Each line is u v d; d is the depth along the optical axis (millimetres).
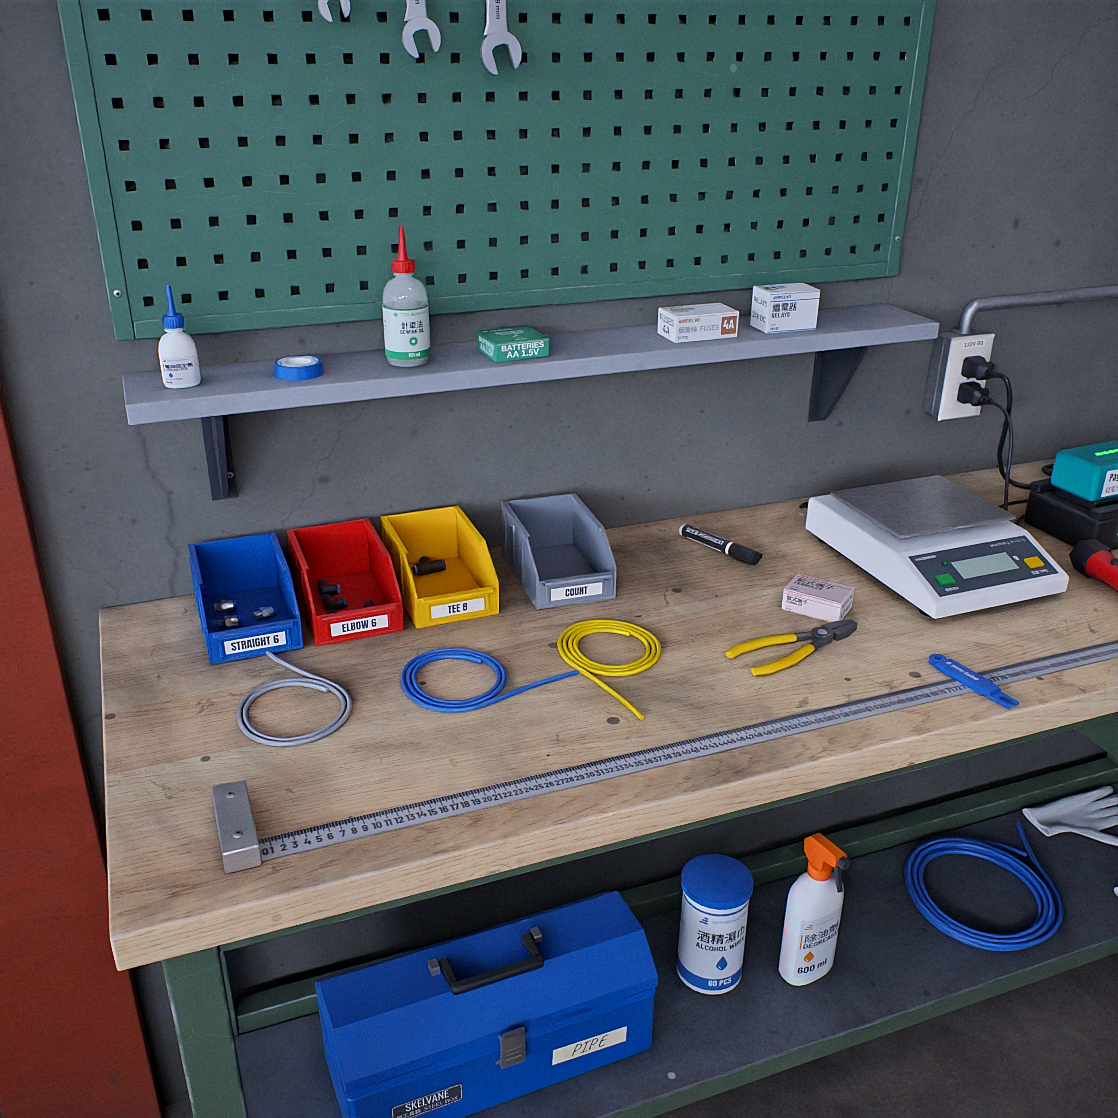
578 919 1528
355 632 1238
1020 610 1314
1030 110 1490
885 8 1328
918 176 1469
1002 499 1621
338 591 1325
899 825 1946
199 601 1186
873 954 1716
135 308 1162
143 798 987
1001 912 1799
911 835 1953
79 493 1242
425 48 1159
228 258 1175
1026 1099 1686
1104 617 1300
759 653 1221
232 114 1119
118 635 1247
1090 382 1740
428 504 1407
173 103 1096
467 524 1345
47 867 1391
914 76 1379
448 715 1108
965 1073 1727
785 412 1550
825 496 1476
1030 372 1685
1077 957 1735
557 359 1261
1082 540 1401
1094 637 1257
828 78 1339
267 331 1244
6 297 1134
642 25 1231
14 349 1157
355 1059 1352
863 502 1415
